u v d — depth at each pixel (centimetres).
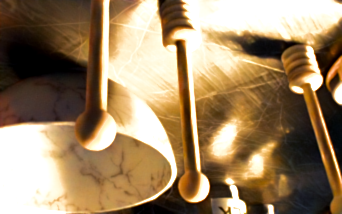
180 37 20.1
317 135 22.2
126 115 20.7
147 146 28.2
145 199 28.0
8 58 24.4
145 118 21.8
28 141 28.5
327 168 21.0
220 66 26.4
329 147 21.5
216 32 23.7
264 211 49.1
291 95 29.8
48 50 24.0
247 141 35.5
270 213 49.3
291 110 31.6
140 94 28.5
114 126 11.8
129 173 29.5
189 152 16.6
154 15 22.3
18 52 24.0
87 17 22.0
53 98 19.7
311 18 23.2
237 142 35.6
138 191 28.7
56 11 21.5
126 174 29.7
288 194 47.7
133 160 29.4
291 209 52.6
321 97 30.3
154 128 22.0
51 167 29.7
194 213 42.5
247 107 30.8
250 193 46.5
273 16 22.9
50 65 25.2
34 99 19.6
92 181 30.3
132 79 27.0
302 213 54.5
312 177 43.7
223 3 21.8
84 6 21.4
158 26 23.0
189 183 15.5
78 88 20.6
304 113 32.1
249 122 32.8
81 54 24.6
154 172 27.8
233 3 21.9
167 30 20.0
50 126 29.0
